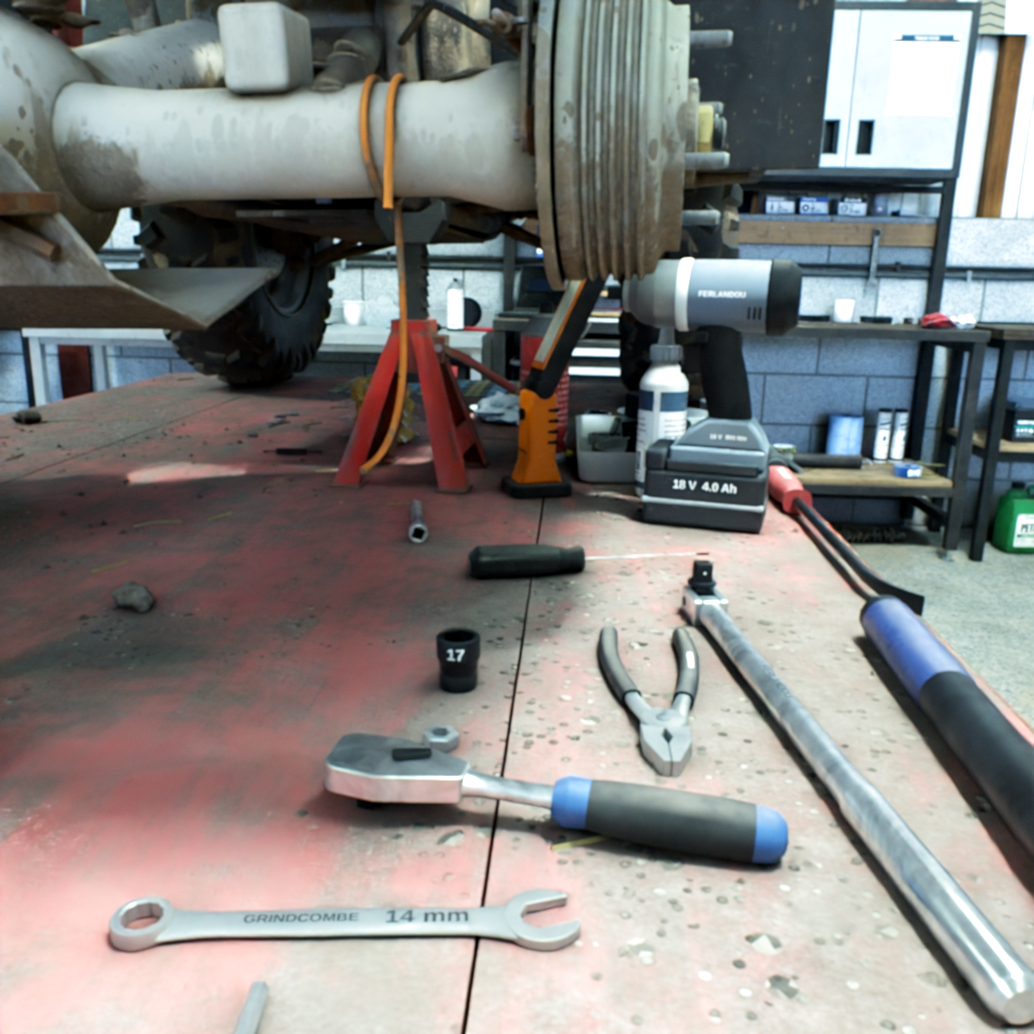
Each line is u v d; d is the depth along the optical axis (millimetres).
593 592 744
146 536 871
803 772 479
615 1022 316
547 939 348
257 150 609
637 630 666
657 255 595
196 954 344
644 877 393
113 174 629
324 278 2123
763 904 378
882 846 395
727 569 810
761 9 885
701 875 395
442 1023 314
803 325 3627
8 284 569
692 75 913
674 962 345
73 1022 312
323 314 2115
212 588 734
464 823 429
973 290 4010
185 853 402
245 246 1714
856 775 443
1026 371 4086
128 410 1620
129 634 639
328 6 1024
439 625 668
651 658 618
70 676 572
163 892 377
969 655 2802
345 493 1054
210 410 1640
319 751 490
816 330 3529
